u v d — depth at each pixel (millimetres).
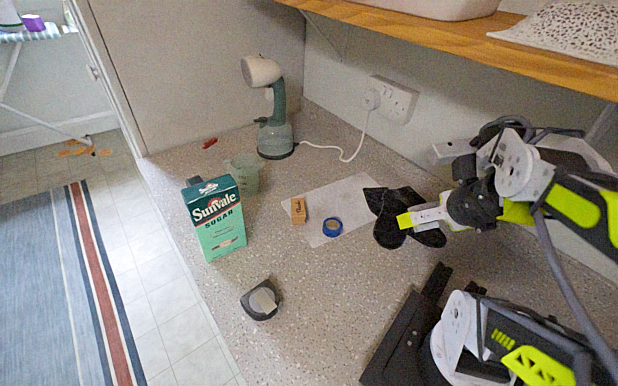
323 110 982
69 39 2094
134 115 747
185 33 714
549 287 563
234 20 769
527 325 207
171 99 782
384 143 835
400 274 568
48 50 2058
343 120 932
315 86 994
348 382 423
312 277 553
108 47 635
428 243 623
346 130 923
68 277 1467
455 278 568
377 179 798
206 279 538
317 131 986
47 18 1967
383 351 425
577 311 168
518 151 272
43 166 2139
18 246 1592
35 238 1638
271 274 553
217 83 838
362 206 706
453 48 336
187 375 1170
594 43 270
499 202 318
